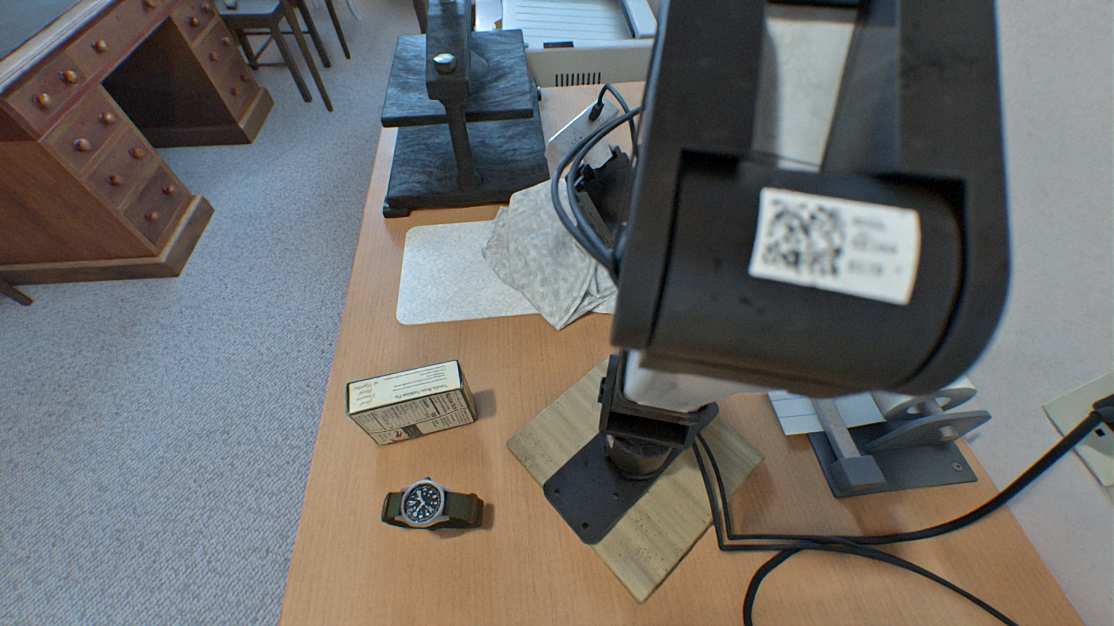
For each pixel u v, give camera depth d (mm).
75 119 1467
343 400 525
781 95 162
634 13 1049
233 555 1232
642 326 126
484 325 585
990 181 112
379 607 407
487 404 520
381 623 400
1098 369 375
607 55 991
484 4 1605
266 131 2410
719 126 122
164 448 1408
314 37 2661
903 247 110
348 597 411
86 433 1439
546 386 533
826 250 112
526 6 1138
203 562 1223
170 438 1426
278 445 1410
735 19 131
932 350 115
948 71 121
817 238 113
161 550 1241
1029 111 408
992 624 395
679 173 132
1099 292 370
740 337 123
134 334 1658
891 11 131
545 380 537
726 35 130
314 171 2206
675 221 123
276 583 1192
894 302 111
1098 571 387
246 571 1209
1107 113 355
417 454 487
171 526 1276
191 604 1167
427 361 554
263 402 1495
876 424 495
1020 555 425
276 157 2275
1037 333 418
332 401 525
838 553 428
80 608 1164
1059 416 401
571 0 1184
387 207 698
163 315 1707
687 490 450
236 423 1453
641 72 1026
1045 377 414
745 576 418
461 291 614
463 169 661
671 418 373
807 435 491
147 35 1753
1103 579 384
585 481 446
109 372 1567
